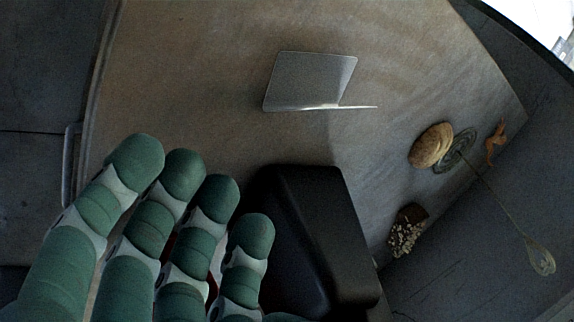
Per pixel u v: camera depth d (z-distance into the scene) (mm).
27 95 797
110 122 136
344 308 169
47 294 51
